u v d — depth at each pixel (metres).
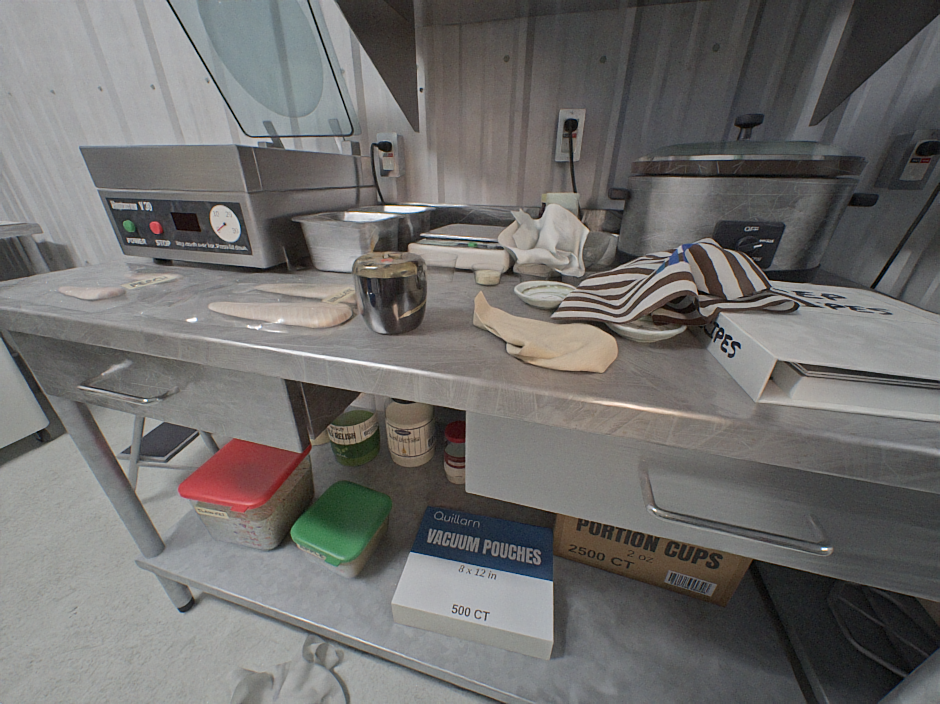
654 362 0.374
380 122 0.996
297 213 0.711
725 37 0.744
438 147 0.972
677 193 0.584
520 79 0.856
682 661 0.690
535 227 0.709
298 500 0.941
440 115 0.943
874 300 0.458
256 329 0.441
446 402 0.358
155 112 1.170
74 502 1.288
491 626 0.679
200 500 0.800
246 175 0.592
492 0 0.724
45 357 0.567
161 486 1.358
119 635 0.922
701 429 0.297
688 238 0.596
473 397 0.347
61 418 0.677
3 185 1.504
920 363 0.293
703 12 0.735
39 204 1.494
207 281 0.629
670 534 0.380
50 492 1.327
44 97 1.262
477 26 0.848
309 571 0.837
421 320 0.444
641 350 0.399
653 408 0.303
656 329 0.433
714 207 0.561
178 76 1.094
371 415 1.193
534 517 0.976
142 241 0.706
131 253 0.729
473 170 0.984
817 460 0.282
